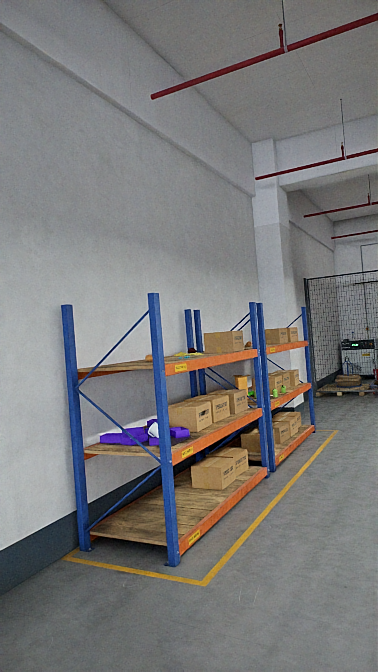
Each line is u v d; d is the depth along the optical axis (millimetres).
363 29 4943
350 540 3277
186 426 3869
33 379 3265
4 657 2313
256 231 7681
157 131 4991
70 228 3722
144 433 3674
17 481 3078
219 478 4198
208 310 5891
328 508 3887
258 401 4828
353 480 4538
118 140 4409
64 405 3514
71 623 2554
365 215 13403
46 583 3012
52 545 3305
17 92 3333
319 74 5753
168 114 5186
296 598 2622
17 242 3230
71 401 3452
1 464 2977
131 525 3547
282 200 7776
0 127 3174
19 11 3313
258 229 7664
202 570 3020
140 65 4731
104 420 3917
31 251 3338
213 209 6270
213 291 6070
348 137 7166
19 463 3103
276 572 2922
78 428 3469
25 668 2221
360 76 5875
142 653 2262
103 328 3997
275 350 5363
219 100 6195
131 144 4603
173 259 5184
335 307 13575
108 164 4239
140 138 4760
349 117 7008
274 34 4909
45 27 3538
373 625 2334
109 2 4262
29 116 3419
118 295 4224
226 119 6752
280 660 2139
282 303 7516
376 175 9857
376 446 5724
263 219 7622
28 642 2417
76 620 2578
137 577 2996
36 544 3178
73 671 2174
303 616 2452
